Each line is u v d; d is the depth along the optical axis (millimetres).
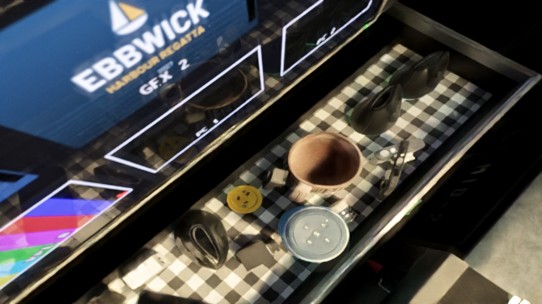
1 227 205
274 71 327
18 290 312
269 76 328
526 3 802
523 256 573
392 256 437
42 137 165
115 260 1110
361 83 582
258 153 535
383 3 413
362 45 689
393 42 614
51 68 136
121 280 467
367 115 506
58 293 1076
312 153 528
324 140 510
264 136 1271
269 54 284
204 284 466
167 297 451
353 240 467
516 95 483
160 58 180
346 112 562
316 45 358
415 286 327
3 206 189
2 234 212
